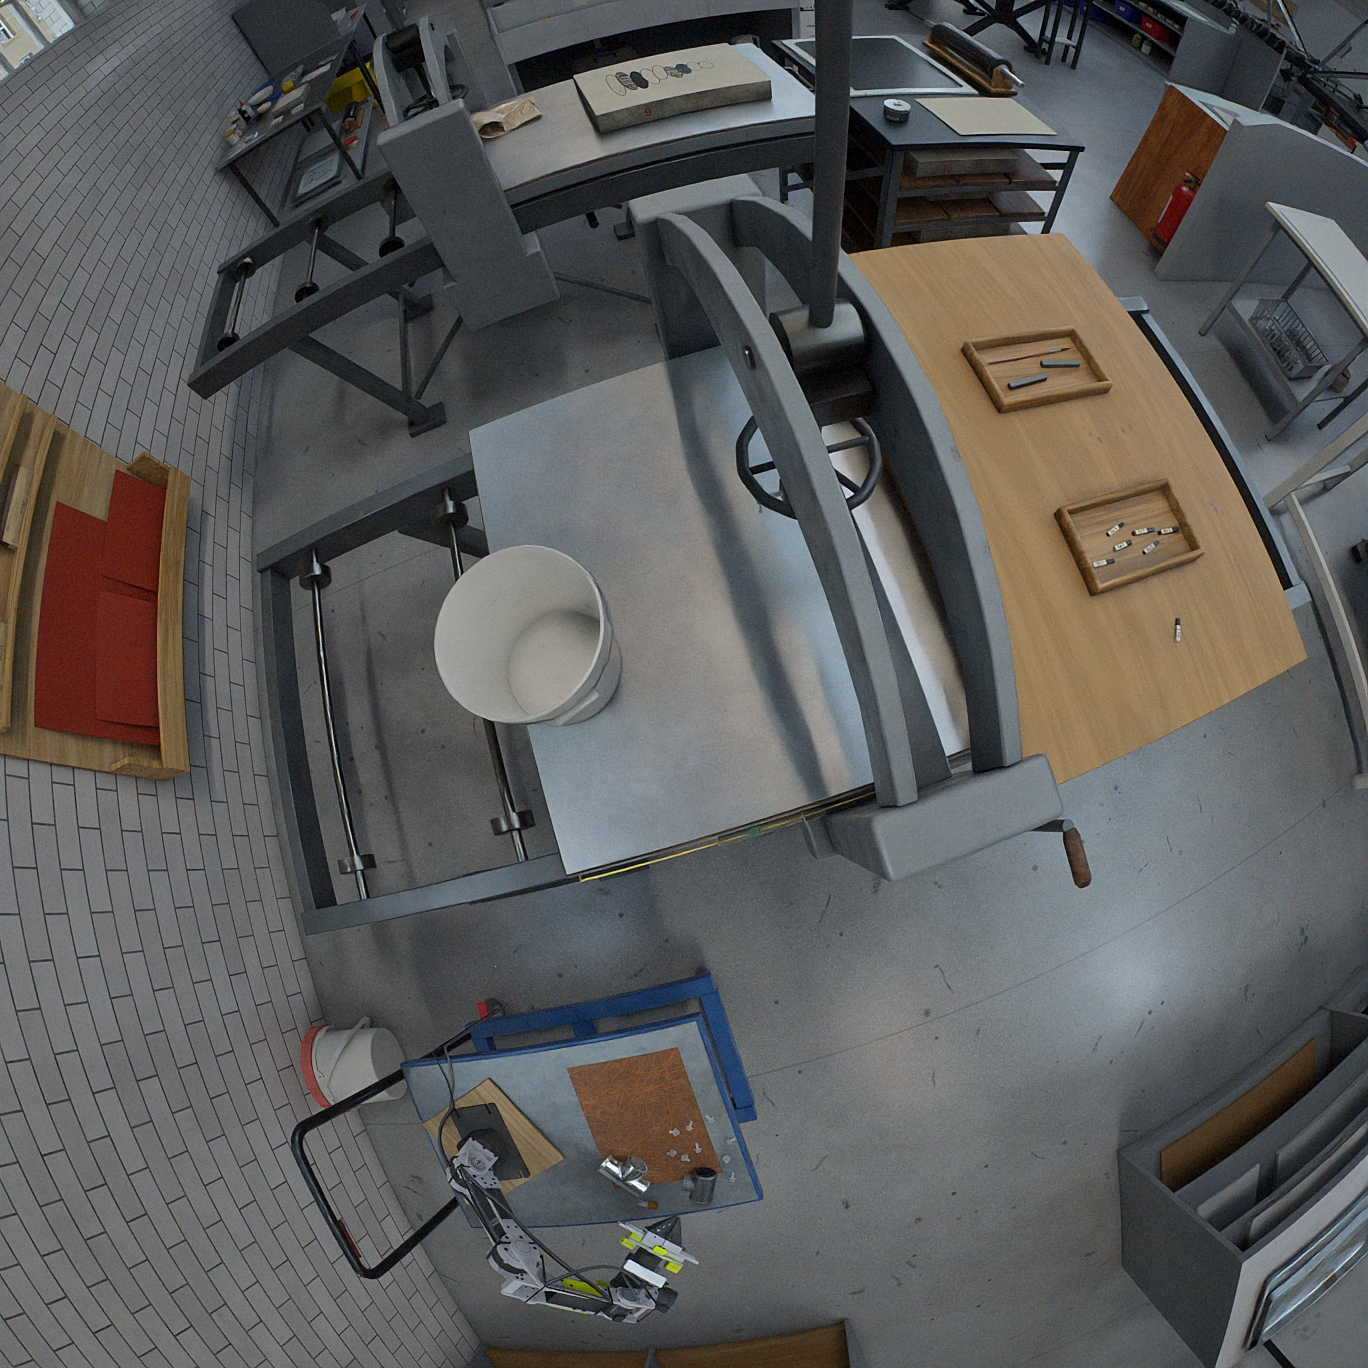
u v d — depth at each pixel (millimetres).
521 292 1748
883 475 1196
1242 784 1699
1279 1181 958
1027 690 992
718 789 1108
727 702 1138
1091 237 2239
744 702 1135
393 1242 1527
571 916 1884
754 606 1168
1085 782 1788
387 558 2218
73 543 1272
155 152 1456
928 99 1378
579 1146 1164
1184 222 1772
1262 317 1728
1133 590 1003
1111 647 988
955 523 635
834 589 691
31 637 1078
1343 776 1620
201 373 1571
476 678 1053
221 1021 1401
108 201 1242
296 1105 1522
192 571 1905
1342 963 1451
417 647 2126
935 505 672
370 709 2100
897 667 899
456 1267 1617
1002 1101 1600
